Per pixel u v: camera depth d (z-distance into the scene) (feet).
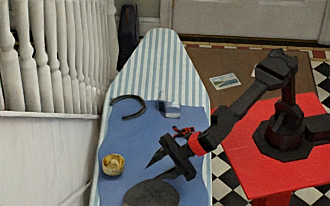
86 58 6.954
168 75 8.185
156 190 6.759
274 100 8.314
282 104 7.376
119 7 13.245
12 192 3.685
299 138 7.544
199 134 6.350
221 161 11.094
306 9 13.118
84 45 6.826
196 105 7.797
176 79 8.134
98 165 7.049
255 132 7.839
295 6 13.082
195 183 6.904
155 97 7.877
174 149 6.408
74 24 5.812
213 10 13.212
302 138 7.629
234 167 7.457
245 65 12.950
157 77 8.150
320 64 13.102
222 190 10.628
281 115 7.495
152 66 8.304
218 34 13.587
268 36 13.575
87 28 7.146
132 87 7.997
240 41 13.572
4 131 3.433
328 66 13.064
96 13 7.923
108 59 9.317
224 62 13.000
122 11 12.882
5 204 3.535
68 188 5.846
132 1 13.142
